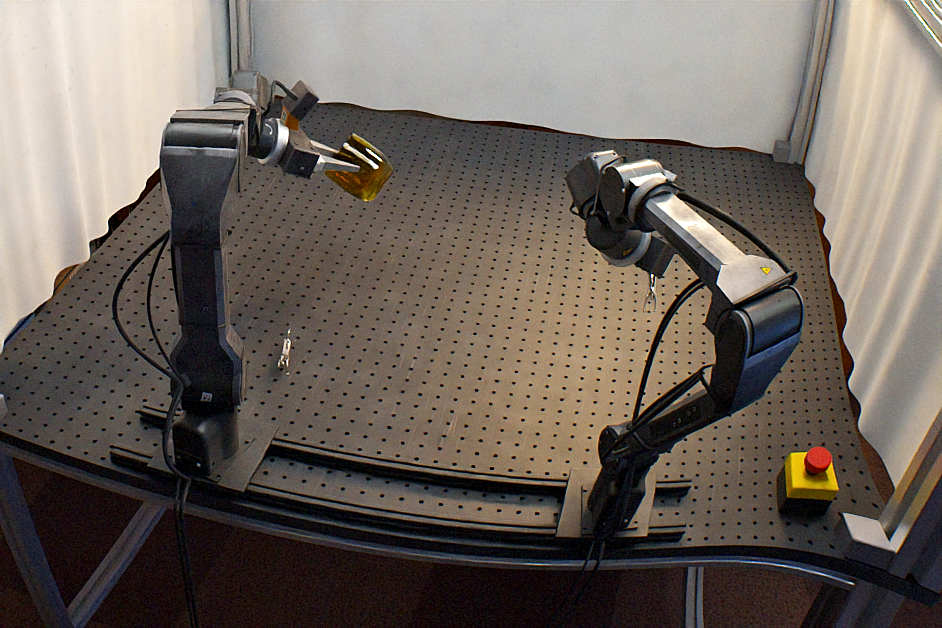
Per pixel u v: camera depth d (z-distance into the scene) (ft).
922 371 2.593
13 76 4.274
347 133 6.351
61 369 4.151
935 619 4.515
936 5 2.854
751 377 2.060
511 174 5.702
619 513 2.740
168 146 3.144
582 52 5.968
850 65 4.506
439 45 6.377
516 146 6.042
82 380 4.078
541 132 6.203
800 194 5.014
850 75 4.500
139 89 5.577
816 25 5.052
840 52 4.816
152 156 5.889
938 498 2.169
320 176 5.822
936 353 2.527
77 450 3.629
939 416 2.180
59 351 4.279
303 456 3.545
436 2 6.289
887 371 2.796
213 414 3.359
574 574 5.435
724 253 2.363
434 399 3.853
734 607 4.619
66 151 4.762
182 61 6.162
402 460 3.424
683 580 4.448
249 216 5.416
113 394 3.987
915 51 3.321
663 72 5.797
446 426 3.675
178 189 3.101
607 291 4.457
